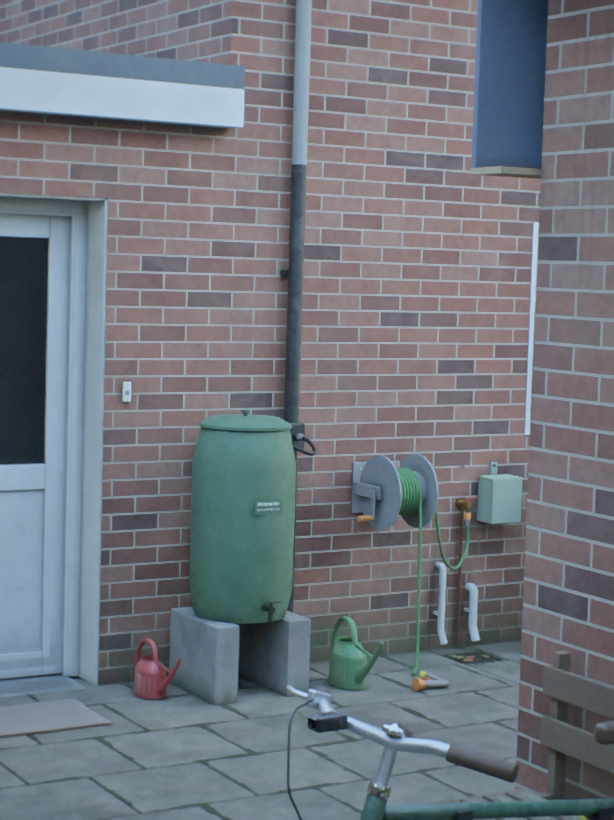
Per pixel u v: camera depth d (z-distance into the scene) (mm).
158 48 8034
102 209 7203
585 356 4571
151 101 7092
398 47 7842
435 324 8086
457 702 7259
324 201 7713
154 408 7369
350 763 6311
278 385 7676
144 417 7349
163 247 7323
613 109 4457
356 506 7935
